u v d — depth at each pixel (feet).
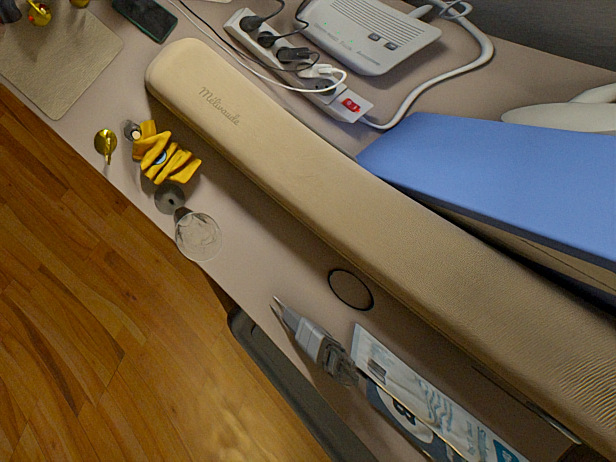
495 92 2.580
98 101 2.568
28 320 4.878
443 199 2.154
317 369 2.516
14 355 4.865
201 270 4.909
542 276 2.256
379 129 2.568
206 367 4.873
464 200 2.112
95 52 2.572
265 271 2.530
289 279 2.529
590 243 1.913
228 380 4.872
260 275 2.529
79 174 4.949
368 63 2.475
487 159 2.205
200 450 4.852
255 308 2.522
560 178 2.071
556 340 2.203
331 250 2.538
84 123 2.561
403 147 2.424
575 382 2.199
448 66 2.585
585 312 2.212
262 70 2.581
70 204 4.933
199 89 2.236
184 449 4.851
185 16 2.594
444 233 2.214
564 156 2.127
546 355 2.201
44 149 4.960
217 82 2.238
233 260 2.531
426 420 2.487
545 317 2.206
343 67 2.583
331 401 2.512
